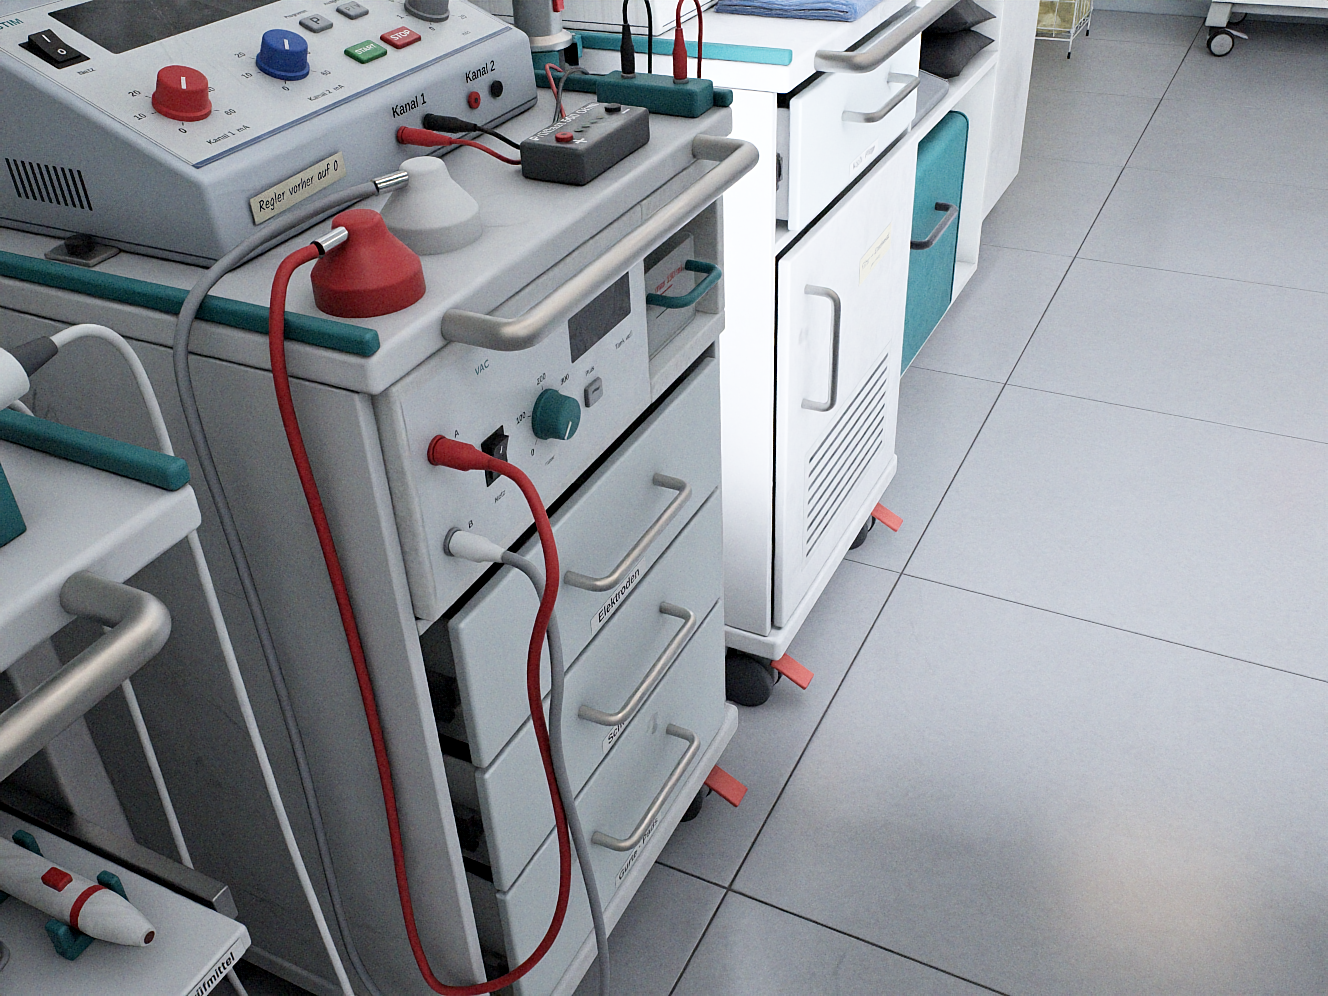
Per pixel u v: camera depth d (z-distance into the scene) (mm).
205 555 796
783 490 1303
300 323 639
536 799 923
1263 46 3830
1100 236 2663
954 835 1337
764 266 1156
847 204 1275
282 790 916
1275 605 1629
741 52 1055
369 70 836
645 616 1034
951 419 2058
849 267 1327
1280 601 1636
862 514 1612
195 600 831
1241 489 1854
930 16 1199
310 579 756
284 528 740
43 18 762
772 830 1353
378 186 718
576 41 1095
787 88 1055
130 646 457
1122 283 2464
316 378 654
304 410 674
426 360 681
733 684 1499
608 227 832
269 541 755
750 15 1197
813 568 1465
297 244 760
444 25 915
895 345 1577
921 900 1269
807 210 1168
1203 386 2112
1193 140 3143
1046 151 3122
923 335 2033
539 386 793
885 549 1768
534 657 704
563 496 1093
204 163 707
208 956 631
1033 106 3431
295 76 797
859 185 1316
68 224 768
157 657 897
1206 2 4127
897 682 1539
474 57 896
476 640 790
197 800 991
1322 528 1765
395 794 844
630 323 890
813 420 1334
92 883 638
